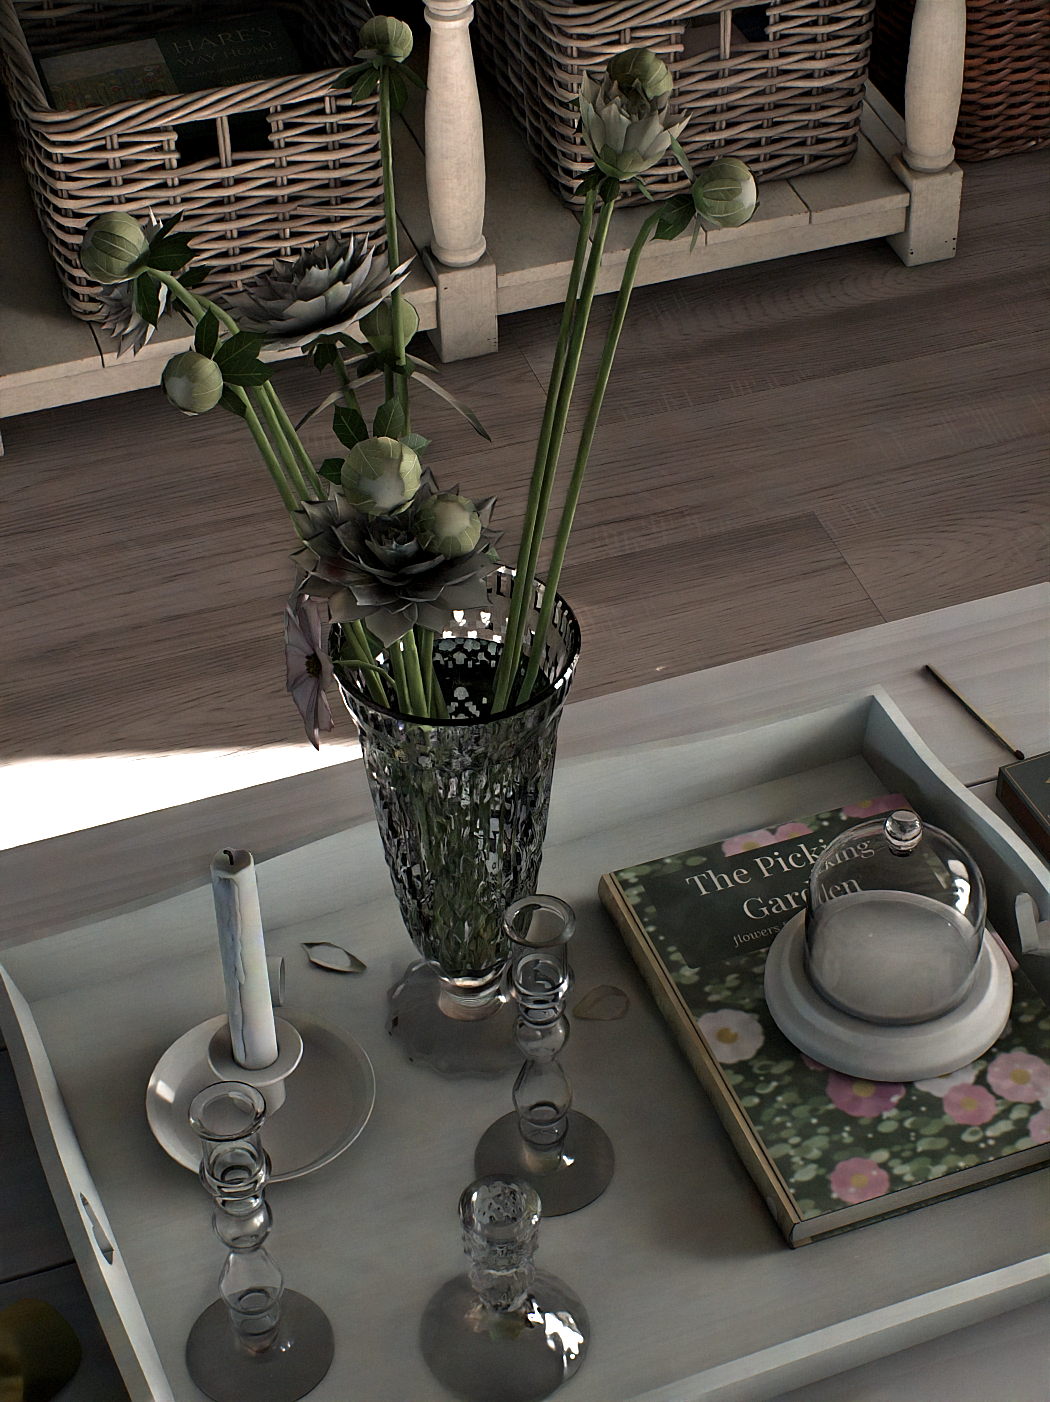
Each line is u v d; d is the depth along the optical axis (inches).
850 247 117.11
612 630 99.58
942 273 115.59
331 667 49.45
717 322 113.30
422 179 115.01
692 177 47.70
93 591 101.68
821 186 114.08
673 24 107.93
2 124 118.85
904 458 106.54
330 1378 53.27
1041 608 69.77
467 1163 56.99
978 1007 57.54
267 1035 56.17
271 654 98.98
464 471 106.44
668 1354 53.53
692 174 47.72
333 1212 56.14
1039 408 108.71
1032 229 117.88
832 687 67.78
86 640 99.71
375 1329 54.07
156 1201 56.42
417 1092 58.37
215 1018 59.24
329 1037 59.01
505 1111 57.96
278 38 115.66
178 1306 54.54
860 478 105.69
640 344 112.28
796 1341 51.56
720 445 107.34
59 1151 55.10
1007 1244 55.26
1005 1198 56.08
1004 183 120.53
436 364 111.54
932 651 68.67
